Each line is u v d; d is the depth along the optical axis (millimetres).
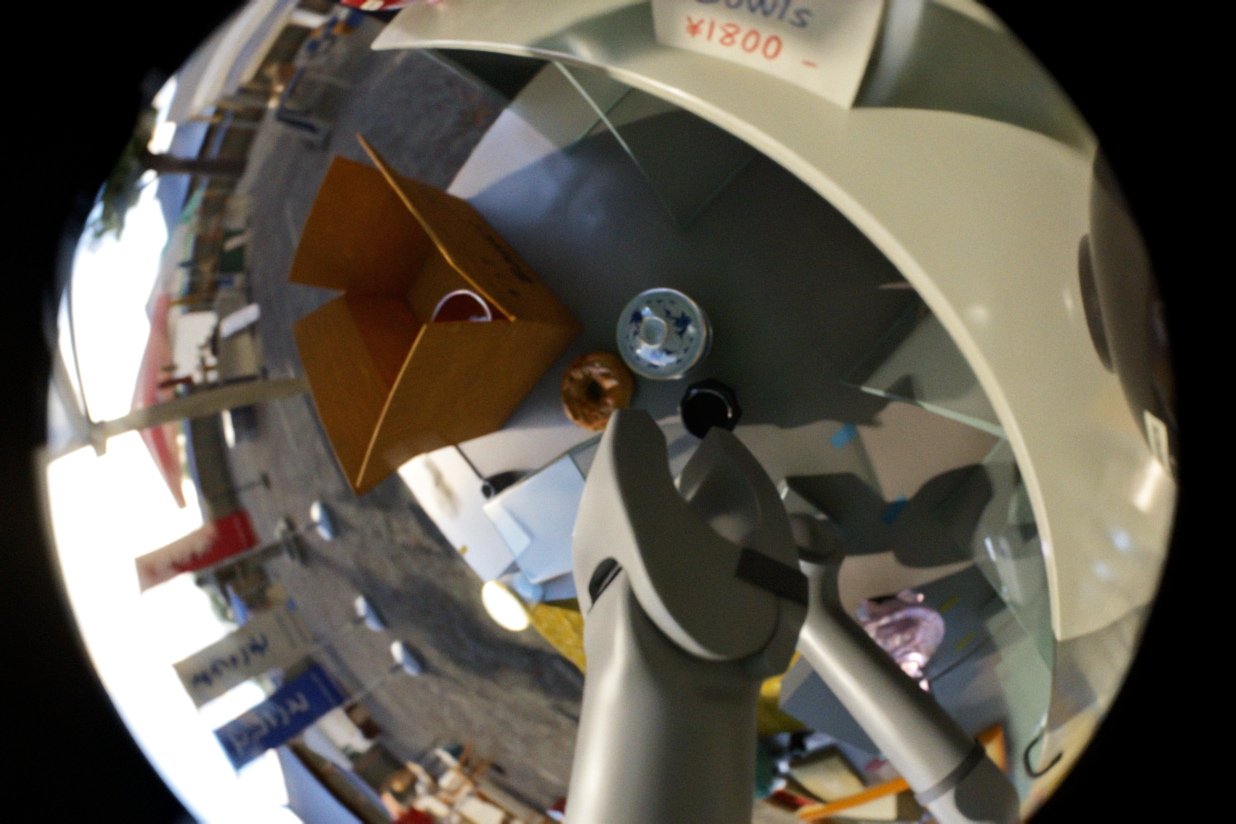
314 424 2193
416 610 2023
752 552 110
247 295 3181
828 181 56
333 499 2276
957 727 68
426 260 450
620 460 128
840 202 59
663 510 115
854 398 282
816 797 362
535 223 373
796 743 347
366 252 355
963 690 238
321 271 324
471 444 486
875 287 249
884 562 292
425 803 2287
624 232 336
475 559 535
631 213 328
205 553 1250
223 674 888
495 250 343
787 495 300
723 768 63
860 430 285
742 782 61
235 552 1508
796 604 100
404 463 315
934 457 253
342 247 321
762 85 53
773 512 129
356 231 318
